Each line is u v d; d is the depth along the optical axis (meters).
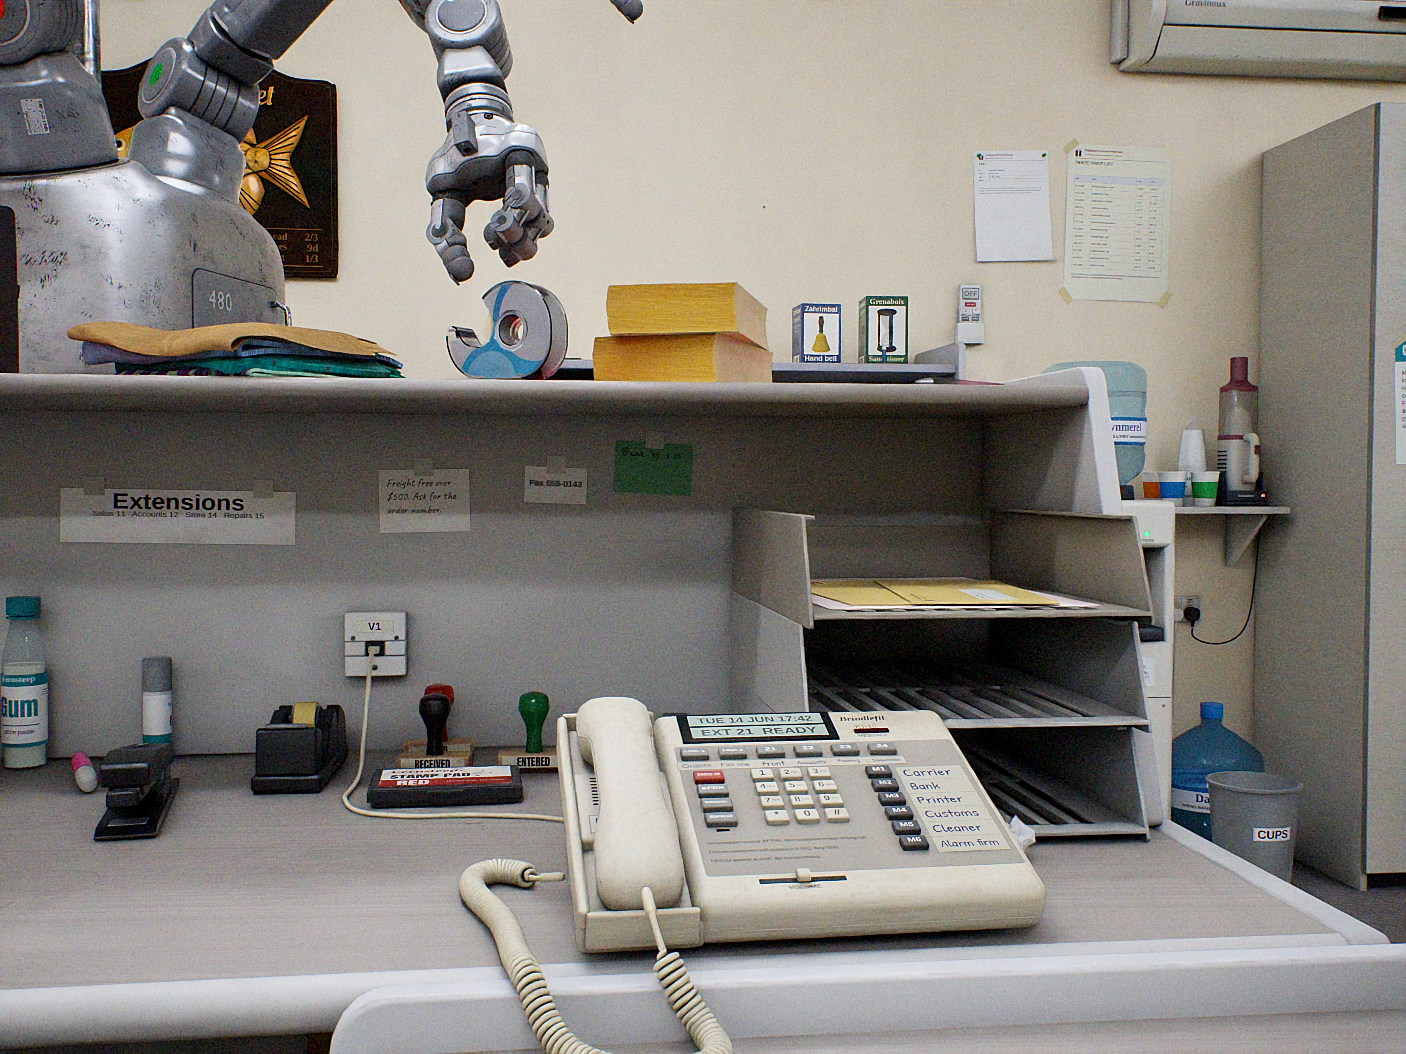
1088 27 3.789
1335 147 3.506
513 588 1.349
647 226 3.656
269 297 1.659
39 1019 0.712
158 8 3.484
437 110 3.578
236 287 1.584
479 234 3.601
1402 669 3.385
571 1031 0.718
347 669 1.310
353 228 3.561
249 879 0.918
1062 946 0.792
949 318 3.767
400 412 1.303
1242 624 3.903
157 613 1.308
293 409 1.252
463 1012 0.710
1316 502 3.587
